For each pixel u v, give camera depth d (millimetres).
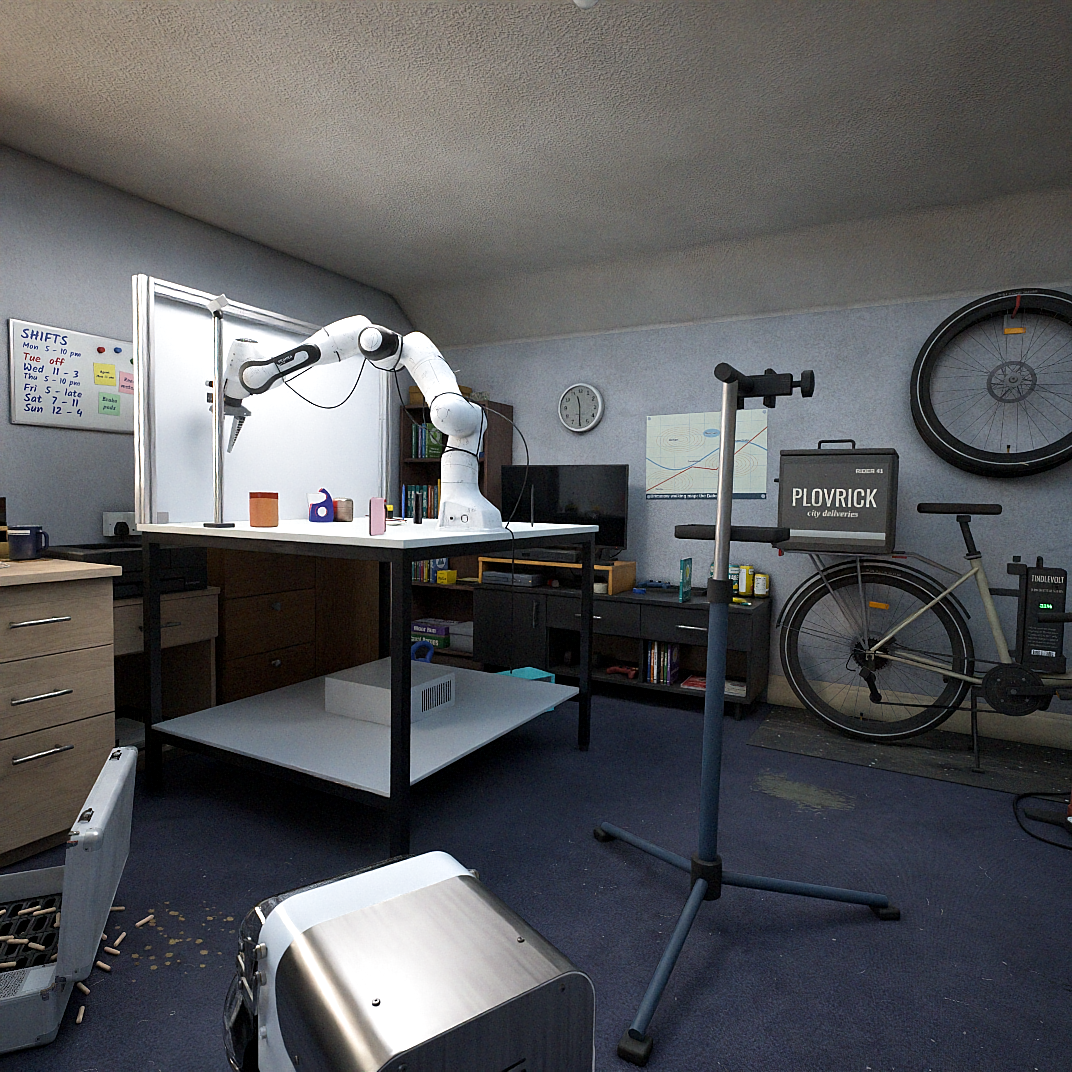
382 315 3840
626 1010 1309
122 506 2646
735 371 1543
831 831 2032
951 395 2899
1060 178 2359
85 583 1867
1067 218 2514
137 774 2345
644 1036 1218
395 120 2069
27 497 2366
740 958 1463
